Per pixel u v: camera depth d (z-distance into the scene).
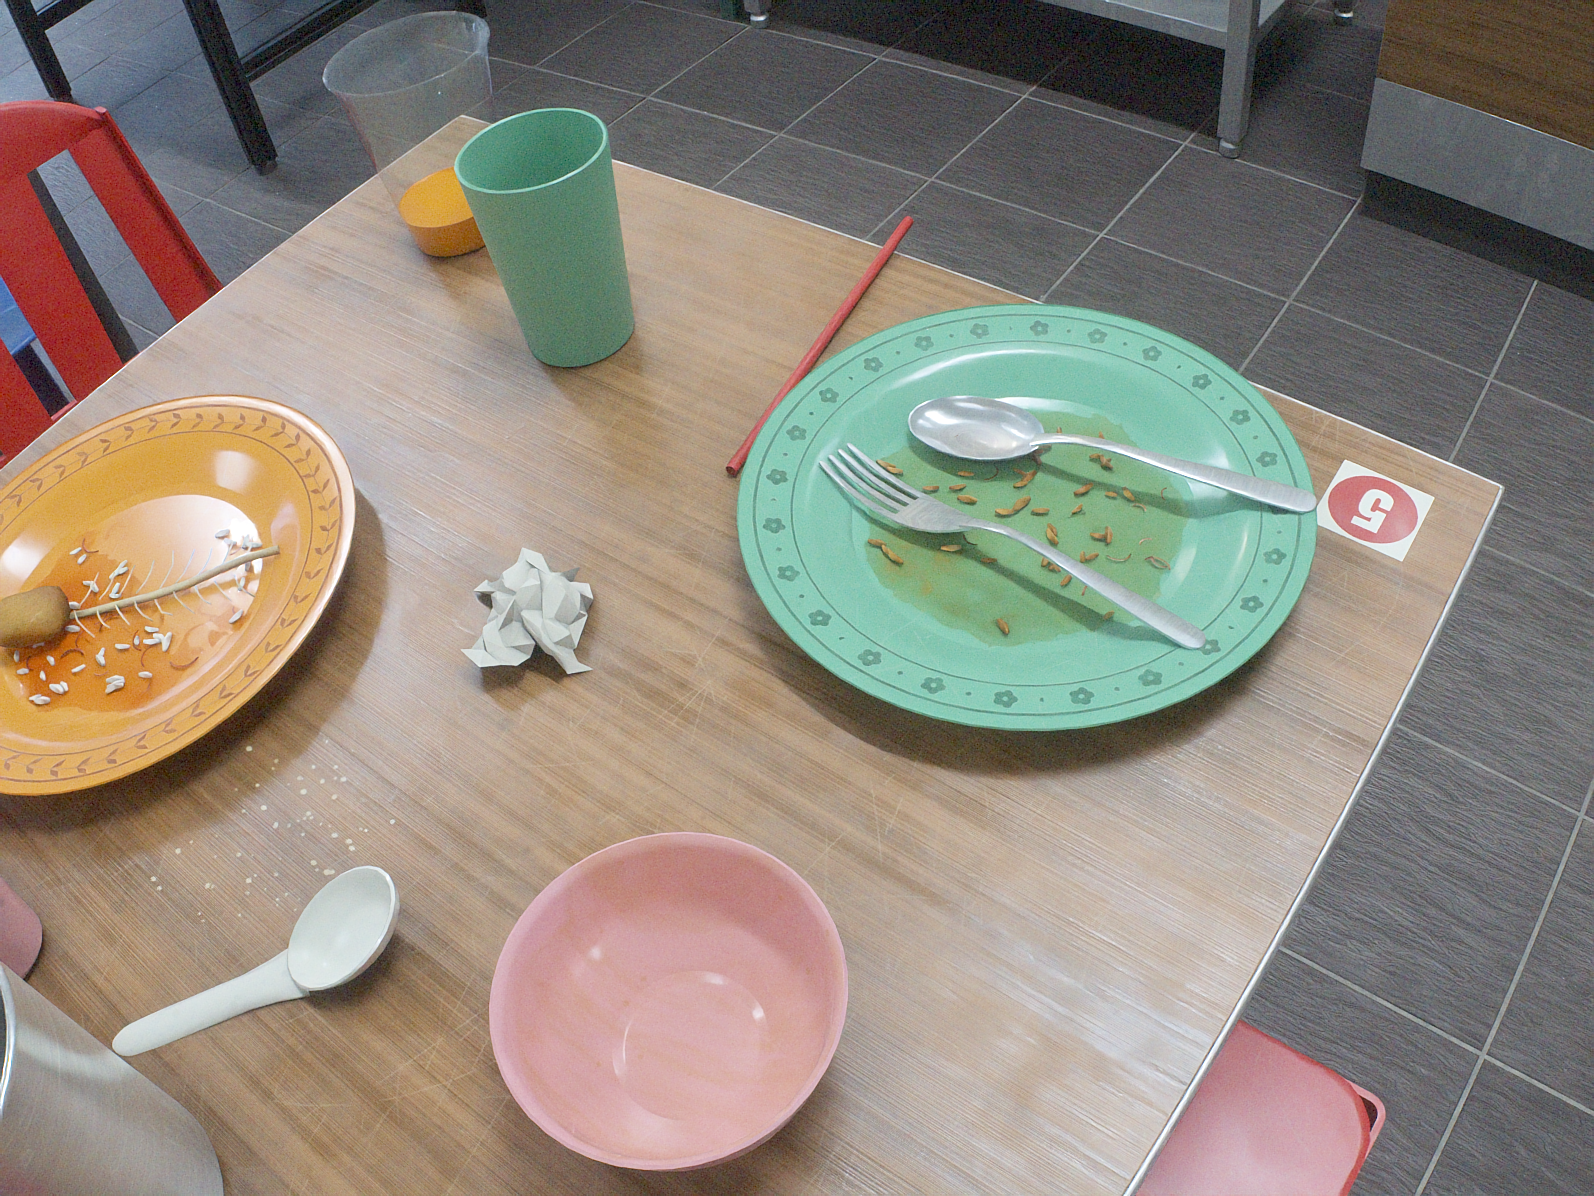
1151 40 2.287
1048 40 2.313
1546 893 1.217
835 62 2.334
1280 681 0.524
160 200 0.992
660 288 0.728
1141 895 0.475
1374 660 0.524
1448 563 0.550
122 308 2.142
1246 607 0.524
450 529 0.631
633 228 0.767
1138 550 0.569
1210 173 2.004
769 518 0.582
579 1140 0.391
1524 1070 1.113
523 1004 0.434
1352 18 2.264
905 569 0.578
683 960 0.469
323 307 0.760
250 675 0.561
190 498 0.664
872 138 2.156
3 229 0.921
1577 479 1.539
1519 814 1.275
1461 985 1.175
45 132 0.915
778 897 0.447
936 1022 0.455
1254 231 1.901
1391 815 1.296
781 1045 0.444
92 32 2.990
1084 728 0.522
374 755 0.554
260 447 0.660
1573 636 1.398
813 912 0.430
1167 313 1.804
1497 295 1.765
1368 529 0.566
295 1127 0.454
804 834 0.508
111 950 0.507
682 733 0.543
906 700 0.513
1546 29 1.506
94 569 0.641
